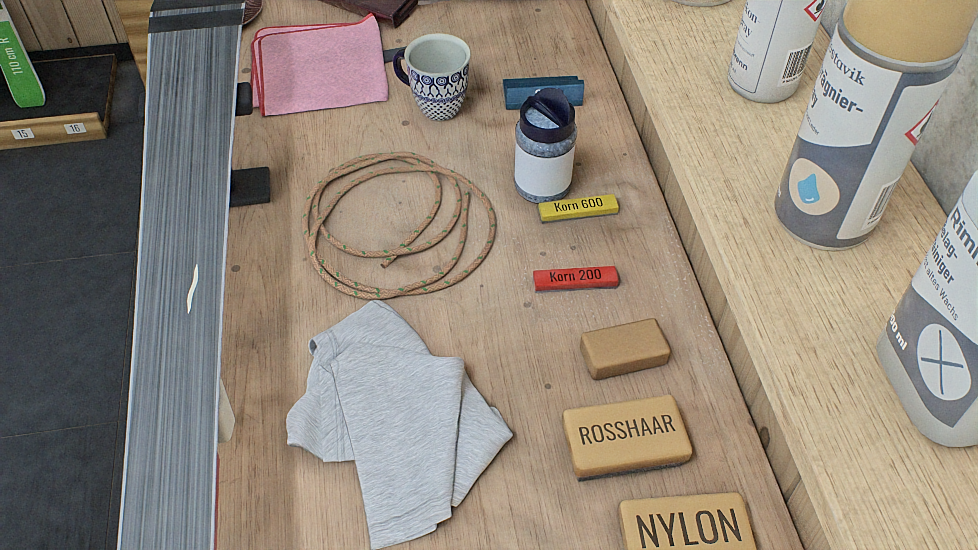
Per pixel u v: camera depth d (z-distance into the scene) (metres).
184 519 0.730
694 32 0.724
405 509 0.908
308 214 1.163
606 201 1.167
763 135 0.648
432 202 1.185
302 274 1.109
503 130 1.272
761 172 0.625
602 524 0.908
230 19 1.152
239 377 1.016
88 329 2.163
